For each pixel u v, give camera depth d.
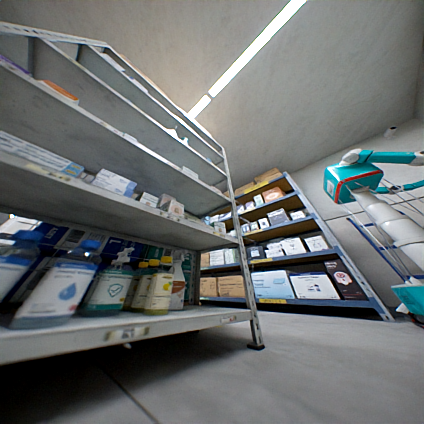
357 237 1.591
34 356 0.186
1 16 1.191
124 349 0.429
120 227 0.587
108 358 0.369
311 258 1.590
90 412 0.202
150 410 0.206
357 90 1.598
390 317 0.922
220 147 1.479
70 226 0.538
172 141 0.871
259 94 1.638
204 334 0.597
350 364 0.351
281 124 1.924
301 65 1.428
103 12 1.170
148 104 0.951
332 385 0.268
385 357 0.393
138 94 0.904
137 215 0.495
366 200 1.054
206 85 1.572
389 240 1.422
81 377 0.284
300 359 0.375
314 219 1.530
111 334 0.243
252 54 1.340
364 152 1.010
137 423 0.185
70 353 0.396
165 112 0.992
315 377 0.294
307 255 1.404
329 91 1.608
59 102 0.451
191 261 0.888
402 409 0.213
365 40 1.284
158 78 1.525
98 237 0.611
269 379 0.285
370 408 0.215
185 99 1.688
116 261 0.477
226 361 0.360
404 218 0.874
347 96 1.647
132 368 0.321
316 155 2.346
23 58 1.405
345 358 0.384
